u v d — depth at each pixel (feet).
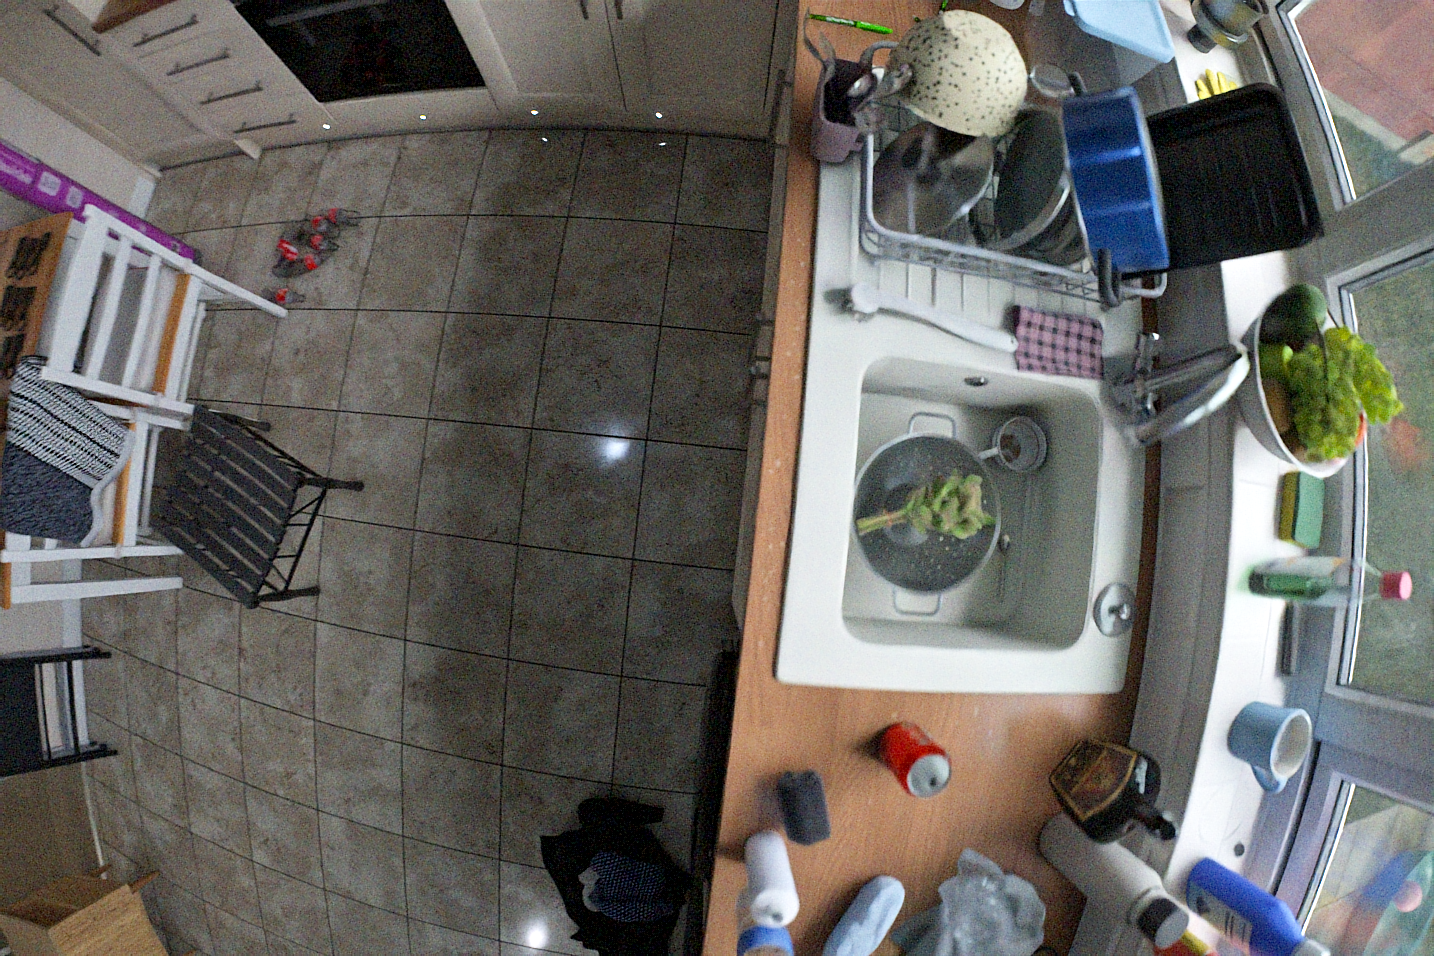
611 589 5.360
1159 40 1.918
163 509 4.356
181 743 5.233
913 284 2.479
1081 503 2.520
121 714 5.246
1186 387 2.279
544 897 5.151
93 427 3.385
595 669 5.312
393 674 5.306
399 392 5.488
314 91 4.562
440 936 5.106
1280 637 1.900
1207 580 2.045
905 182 2.219
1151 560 2.399
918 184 2.171
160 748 5.224
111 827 5.126
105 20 2.716
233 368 5.520
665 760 5.254
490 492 5.421
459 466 5.437
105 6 2.732
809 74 2.558
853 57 2.567
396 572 5.372
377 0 3.350
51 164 3.932
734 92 4.750
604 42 4.168
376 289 5.562
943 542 2.881
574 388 5.481
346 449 5.452
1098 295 2.386
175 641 5.317
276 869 5.140
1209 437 2.119
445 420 5.470
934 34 1.840
